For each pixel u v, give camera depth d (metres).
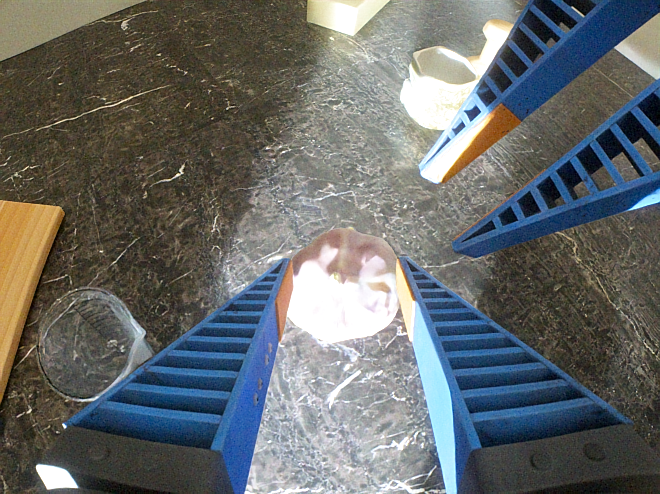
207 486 0.061
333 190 0.346
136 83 0.402
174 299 0.288
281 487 0.232
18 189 0.325
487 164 0.377
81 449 0.065
